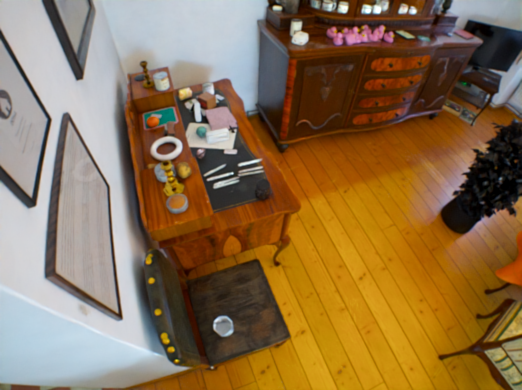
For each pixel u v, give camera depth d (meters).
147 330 0.895
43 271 0.409
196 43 2.121
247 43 2.278
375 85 2.251
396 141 2.849
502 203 1.704
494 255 2.063
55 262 0.423
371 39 1.952
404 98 2.461
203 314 1.303
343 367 1.580
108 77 1.406
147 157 1.436
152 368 1.116
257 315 1.310
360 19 2.009
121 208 1.068
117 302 0.676
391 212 2.296
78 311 0.483
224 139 1.626
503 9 2.804
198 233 1.264
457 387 1.484
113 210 0.946
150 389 1.458
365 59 2.041
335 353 1.632
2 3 0.425
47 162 0.524
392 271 1.976
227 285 1.398
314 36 1.944
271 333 1.262
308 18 1.967
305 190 2.401
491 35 2.531
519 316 1.324
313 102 2.234
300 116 2.310
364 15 1.994
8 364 0.528
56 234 0.455
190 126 1.699
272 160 1.551
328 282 1.920
